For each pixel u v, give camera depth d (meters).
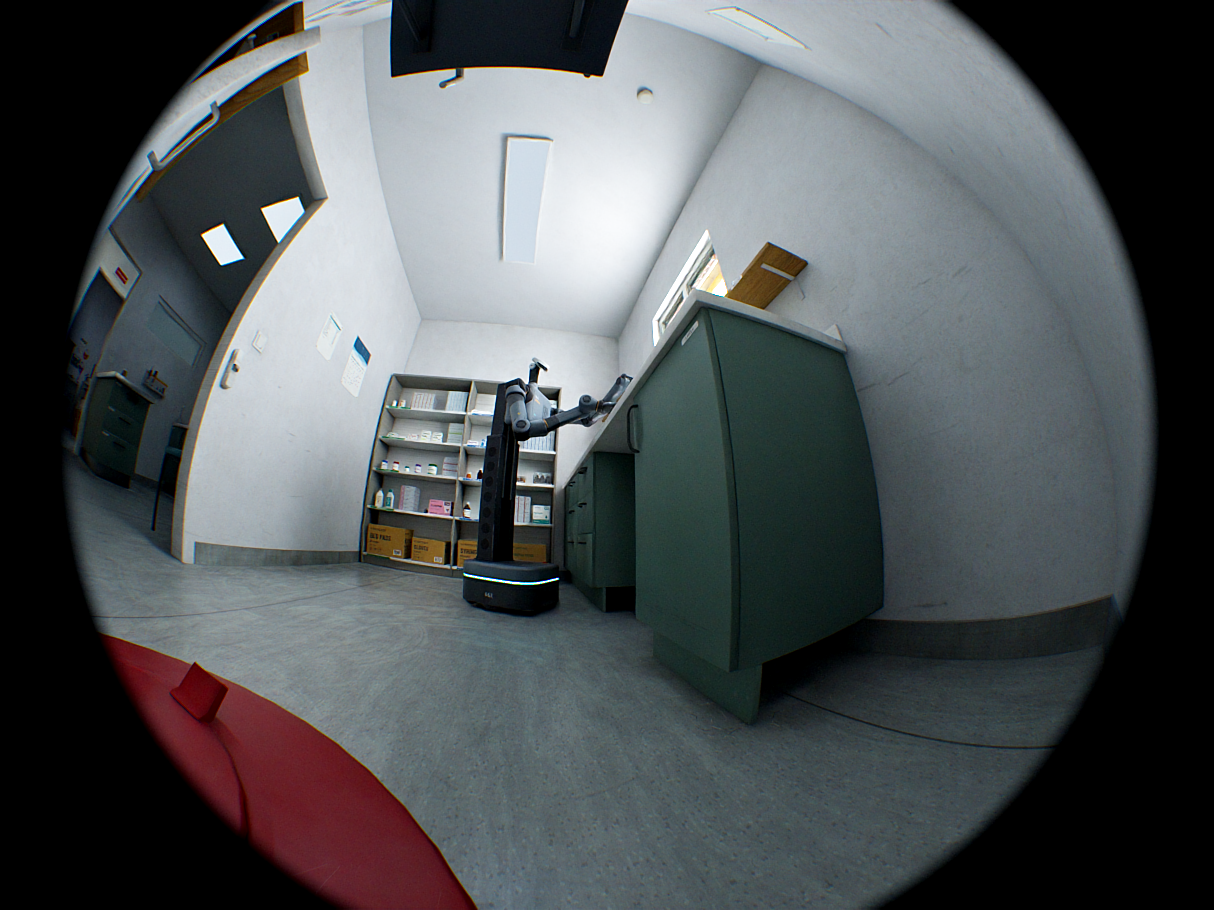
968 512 0.369
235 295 1.844
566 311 3.240
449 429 2.685
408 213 1.843
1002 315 0.272
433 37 0.151
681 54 0.857
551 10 0.151
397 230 1.974
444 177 1.617
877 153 0.479
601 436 1.520
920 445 0.527
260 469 0.961
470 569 1.413
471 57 0.209
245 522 0.807
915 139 0.305
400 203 1.730
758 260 0.936
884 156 0.460
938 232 0.390
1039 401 0.202
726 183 1.404
